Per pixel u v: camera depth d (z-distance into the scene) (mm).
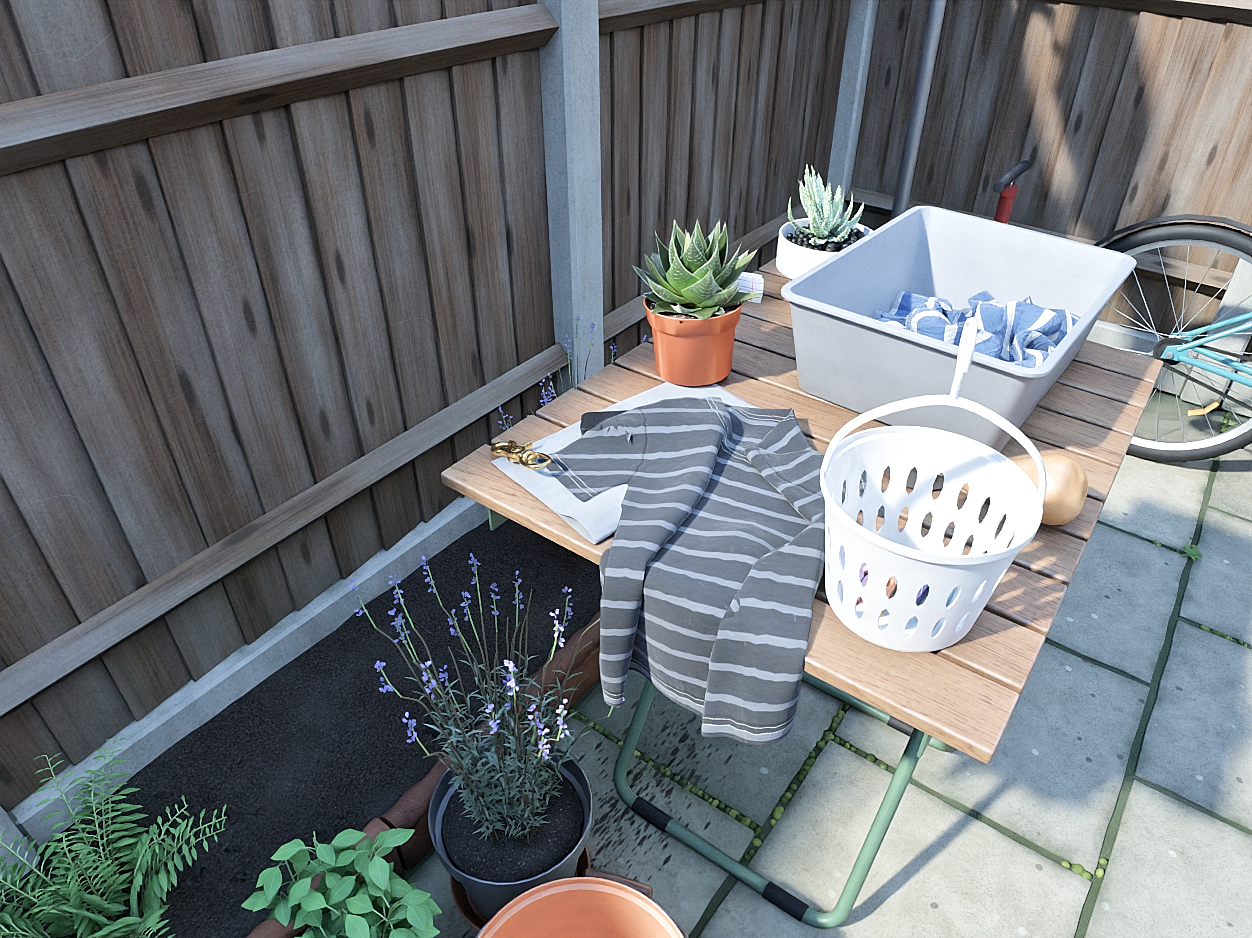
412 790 1240
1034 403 943
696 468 855
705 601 722
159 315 1100
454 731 981
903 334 857
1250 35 1924
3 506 1025
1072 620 1688
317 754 1332
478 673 995
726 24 1913
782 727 711
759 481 864
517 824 1139
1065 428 951
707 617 720
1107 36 2103
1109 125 2195
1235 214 2122
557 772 1080
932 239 1180
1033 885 1245
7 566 1052
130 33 944
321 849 939
